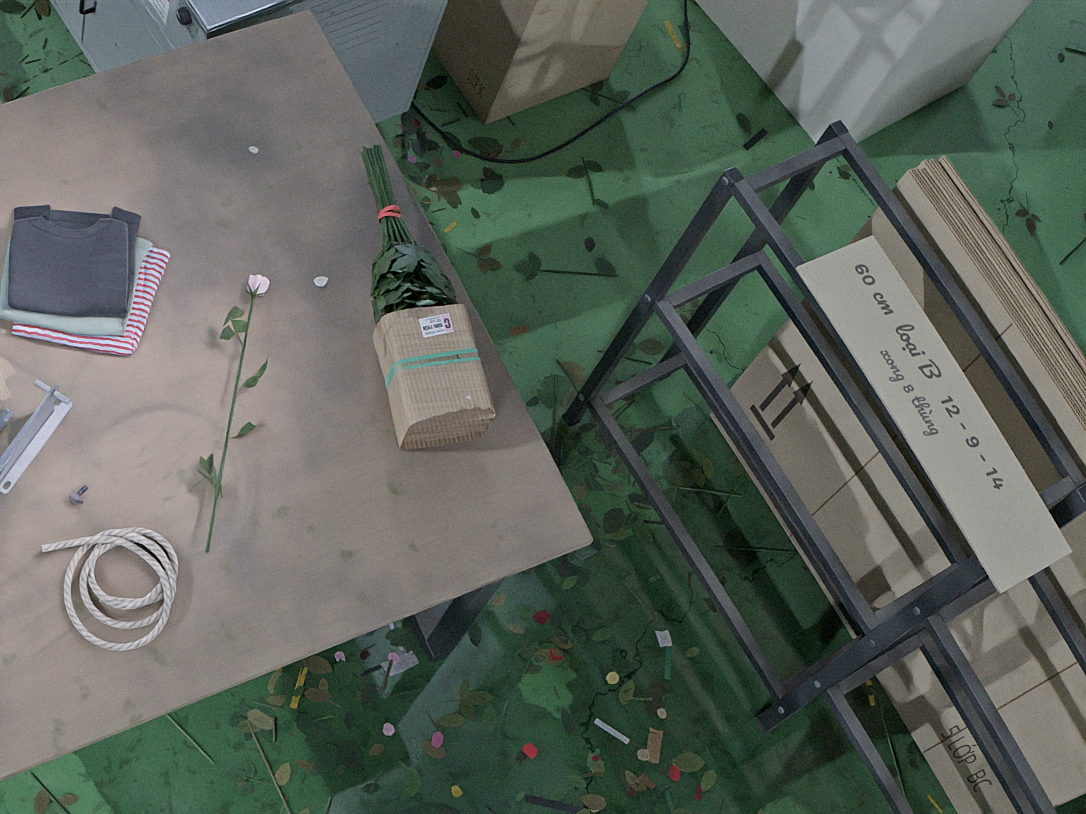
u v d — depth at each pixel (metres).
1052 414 3.022
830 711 3.952
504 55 3.924
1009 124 4.344
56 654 3.024
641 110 4.223
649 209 4.165
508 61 3.923
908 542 3.619
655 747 3.893
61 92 3.238
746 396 3.891
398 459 3.149
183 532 3.086
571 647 3.922
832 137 3.091
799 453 3.818
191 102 3.257
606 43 4.041
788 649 3.971
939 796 3.939
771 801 3.896
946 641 3.163
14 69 4.085
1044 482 3.135
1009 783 3.607
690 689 3.929
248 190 3.230
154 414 3.124
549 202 4.141
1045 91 4.384
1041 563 2.927
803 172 3.221
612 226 4.145
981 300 3.041
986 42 4.085
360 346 3.186
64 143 3.216
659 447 4.039
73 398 3.116
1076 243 4.289
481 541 3.133
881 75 3.894
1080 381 2.980
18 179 3.193
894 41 3.788
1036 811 3.135
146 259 3.175
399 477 3.143
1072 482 2.979
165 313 3.164
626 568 3.971
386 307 3.115
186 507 3.095
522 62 3.941
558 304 4.087
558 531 3.151
